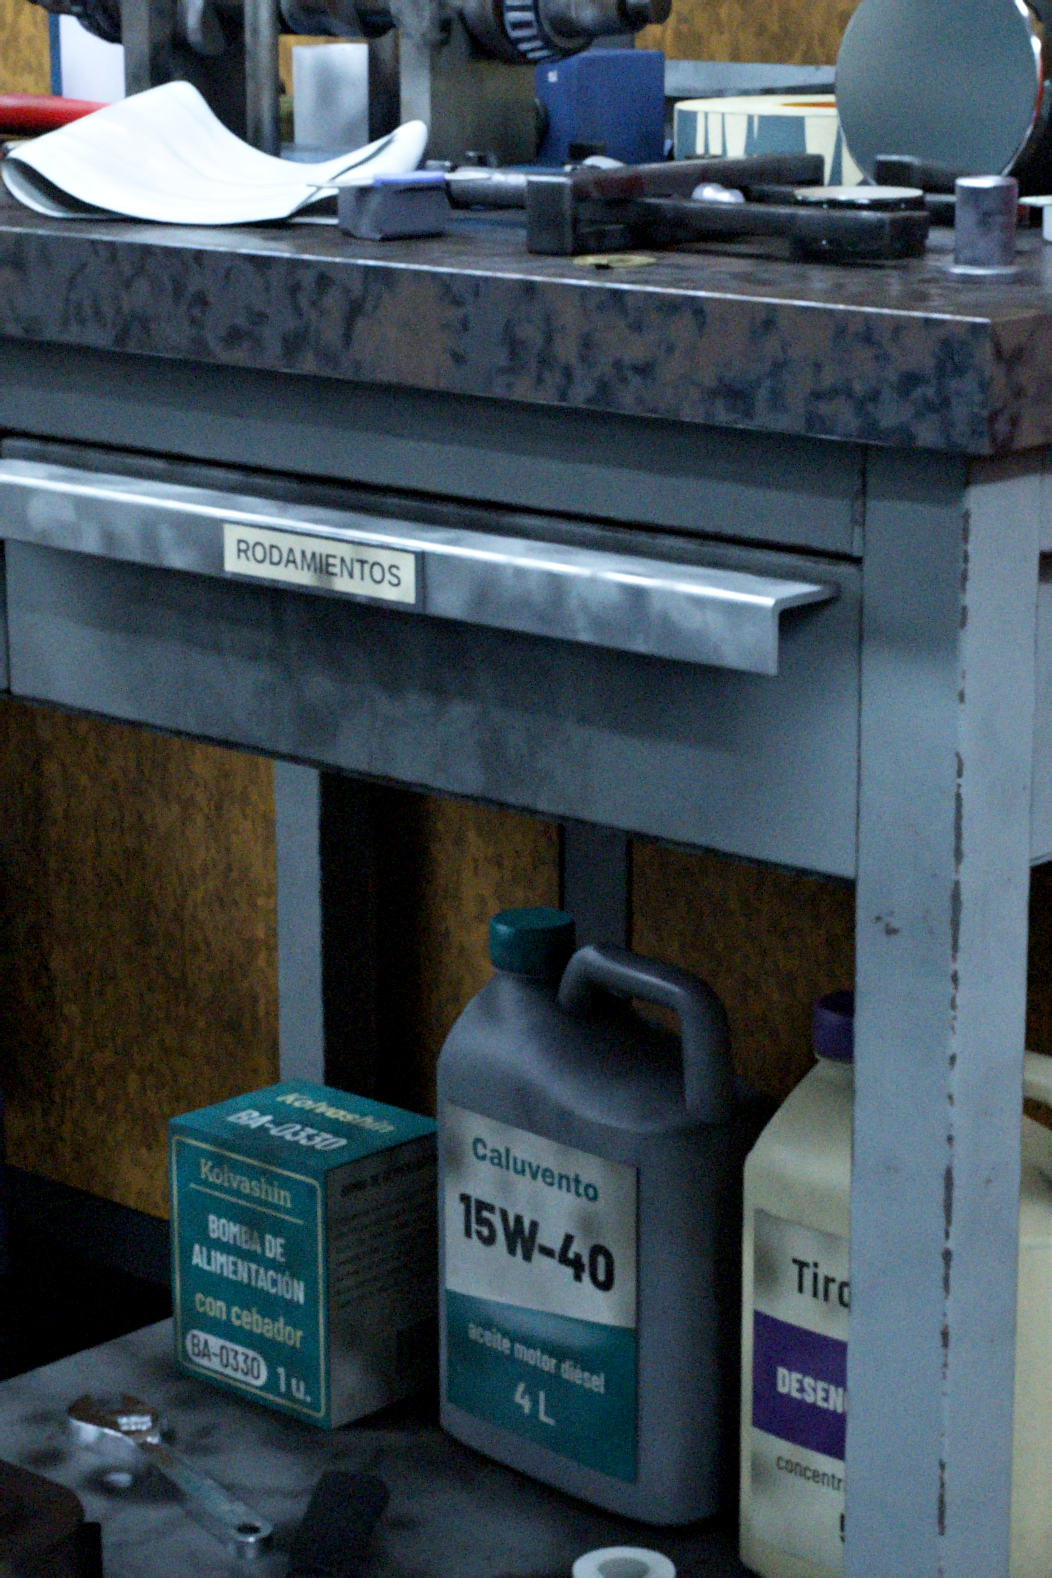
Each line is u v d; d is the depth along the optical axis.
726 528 1.152
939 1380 1.154
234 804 2.281
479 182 1.322
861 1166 1.159
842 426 1.086
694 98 1.646
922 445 1.068
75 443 1.367
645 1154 1.831
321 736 1.295
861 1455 1.182
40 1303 2.714
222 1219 2.033
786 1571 1.803
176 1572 1.838
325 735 1.293
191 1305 2.065
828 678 1.135
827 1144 1.748
